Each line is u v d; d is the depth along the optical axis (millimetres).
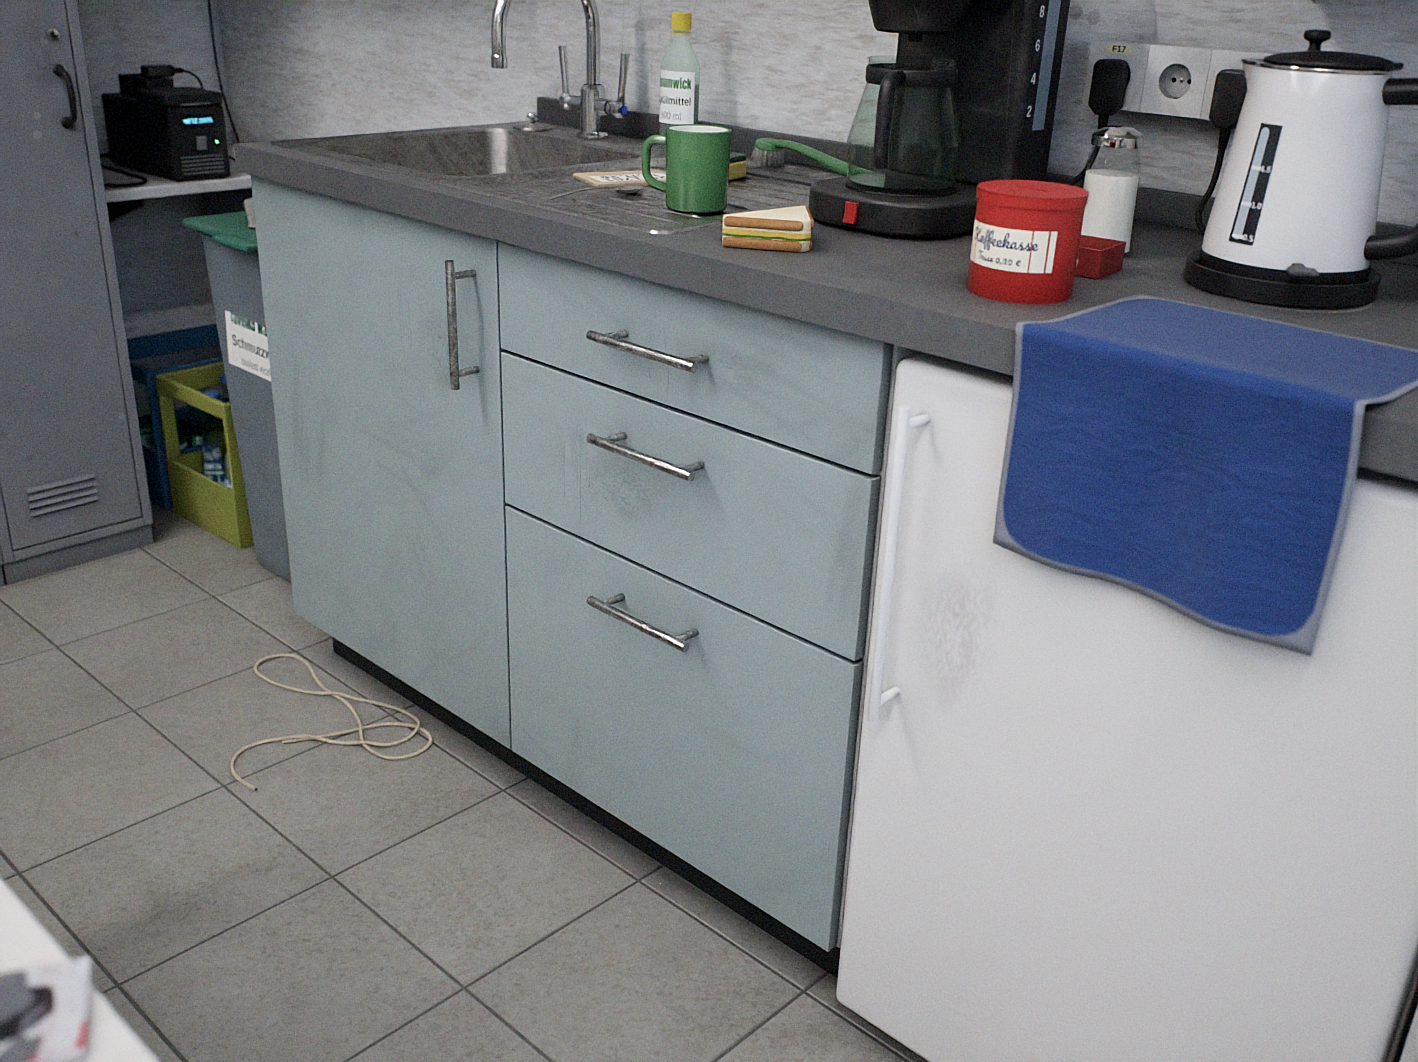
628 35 2206
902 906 1478
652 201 1705
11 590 2605
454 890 1831
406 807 2001
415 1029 1597
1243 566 1063
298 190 1949
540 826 1969
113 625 2489
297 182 1907
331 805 1999
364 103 2775
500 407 1751
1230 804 1162
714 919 1794
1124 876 1260
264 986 1653
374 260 1861
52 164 2439
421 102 2641
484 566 1878
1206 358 1083
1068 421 1145
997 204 1228
